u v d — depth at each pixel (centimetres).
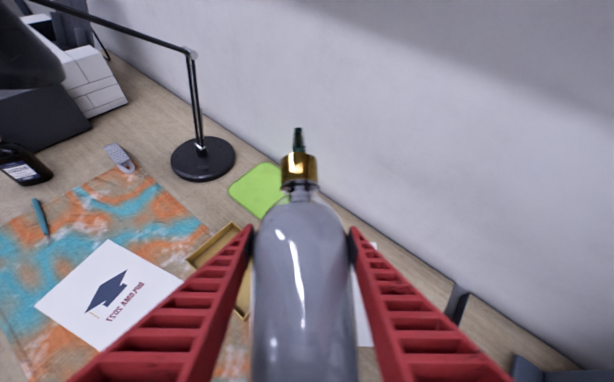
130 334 9.8
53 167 63.1
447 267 53.2
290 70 47.7
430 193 44.4
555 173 30.8
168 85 86.7
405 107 37.8
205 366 10.0
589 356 43.9
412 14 30.3
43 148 66.6
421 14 29.7
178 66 74.2
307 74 45.8
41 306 44.1
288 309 14.1
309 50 42.4
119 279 48.0
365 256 15.4
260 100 59.2
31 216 54.4
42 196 57.8
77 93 69.0
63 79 34.6
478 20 26.9
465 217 42.8
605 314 37.6
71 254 50.2
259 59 51.2
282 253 15.2
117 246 51.9
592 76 24.2
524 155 31.7
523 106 28.9
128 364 8.9
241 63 55.5
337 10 35.5
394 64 35.1
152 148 70.2
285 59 46.9
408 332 10.4
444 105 34.2
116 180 62.3
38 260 48.9
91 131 72.2
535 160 31.3
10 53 28.7
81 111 71.9
